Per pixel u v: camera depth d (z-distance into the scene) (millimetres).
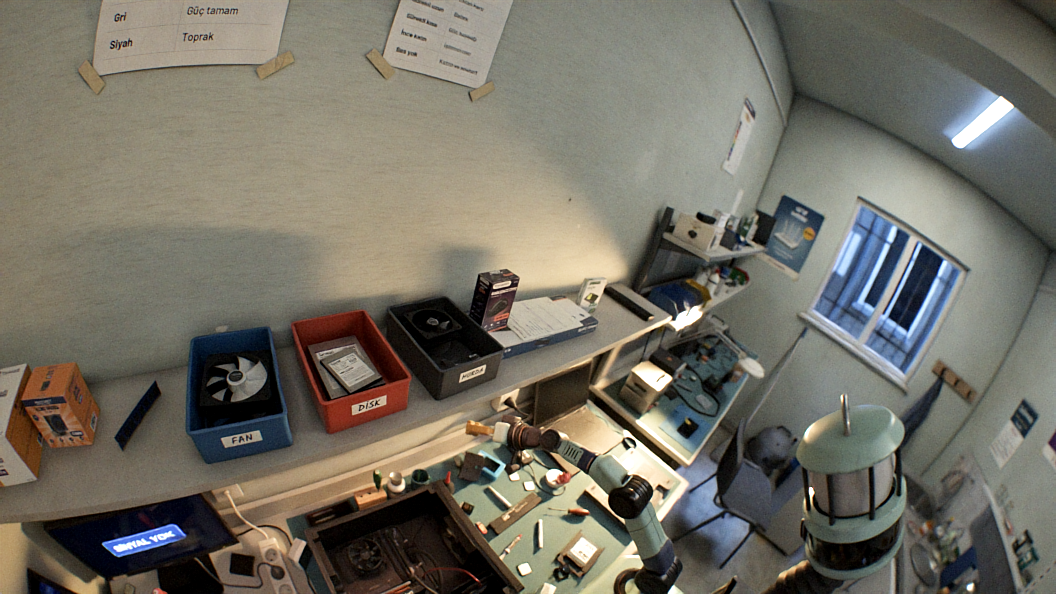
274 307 532
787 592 251
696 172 1421
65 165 157
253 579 522
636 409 1588
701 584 1536
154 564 325
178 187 324
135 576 302
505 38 564
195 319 422
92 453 201
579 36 663
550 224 942
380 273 665
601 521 1041
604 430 1421
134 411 285
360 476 889
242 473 341
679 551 1751
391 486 892
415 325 714
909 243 1686
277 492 712
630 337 1040
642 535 566
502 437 743
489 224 798
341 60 409
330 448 442
